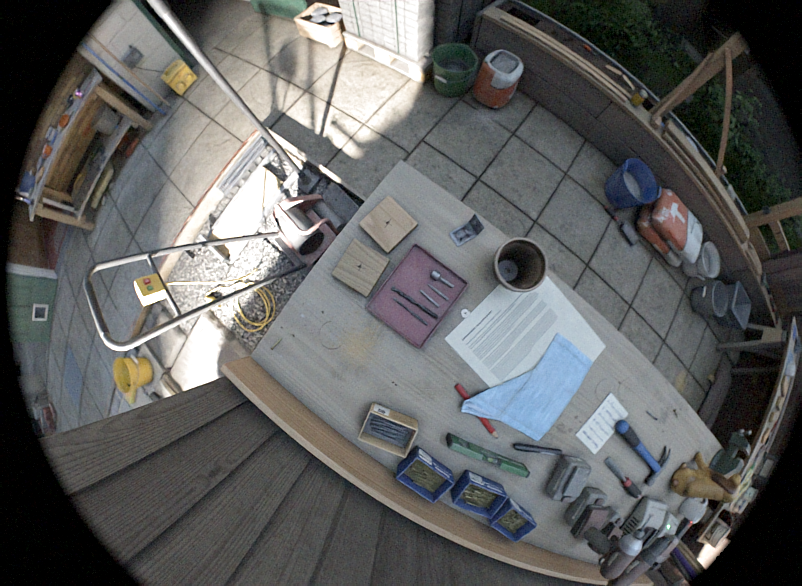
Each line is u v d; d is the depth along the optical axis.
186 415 0.326
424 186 0.593
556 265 1.464
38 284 1.148
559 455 0.523
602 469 0.528
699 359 1.397
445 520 0.462
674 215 1.221
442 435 0.543
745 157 1.248
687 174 1.105
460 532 0.444
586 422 0.539
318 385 0.553
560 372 0.547
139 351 1.296
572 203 1.501
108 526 0.086
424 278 0.570
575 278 1.456
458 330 0.563
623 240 1.481
